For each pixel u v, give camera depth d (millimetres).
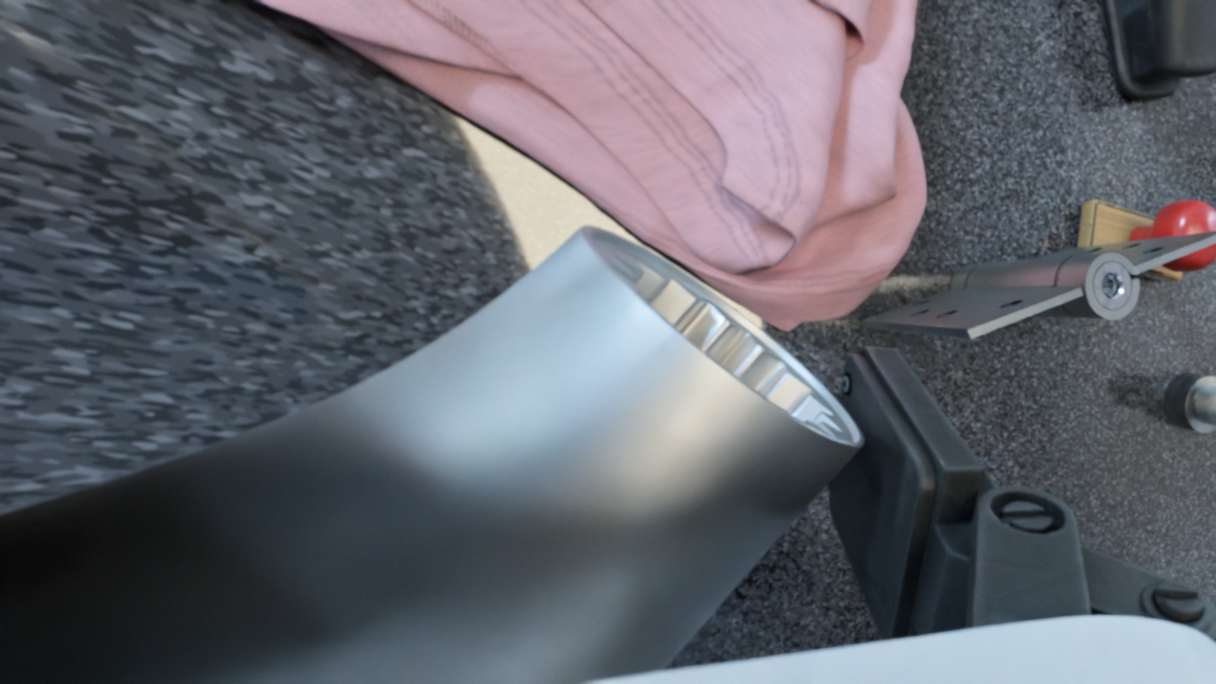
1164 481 401
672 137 233
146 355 214
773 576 294
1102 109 333
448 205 223
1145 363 377
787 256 241
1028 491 92
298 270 217
